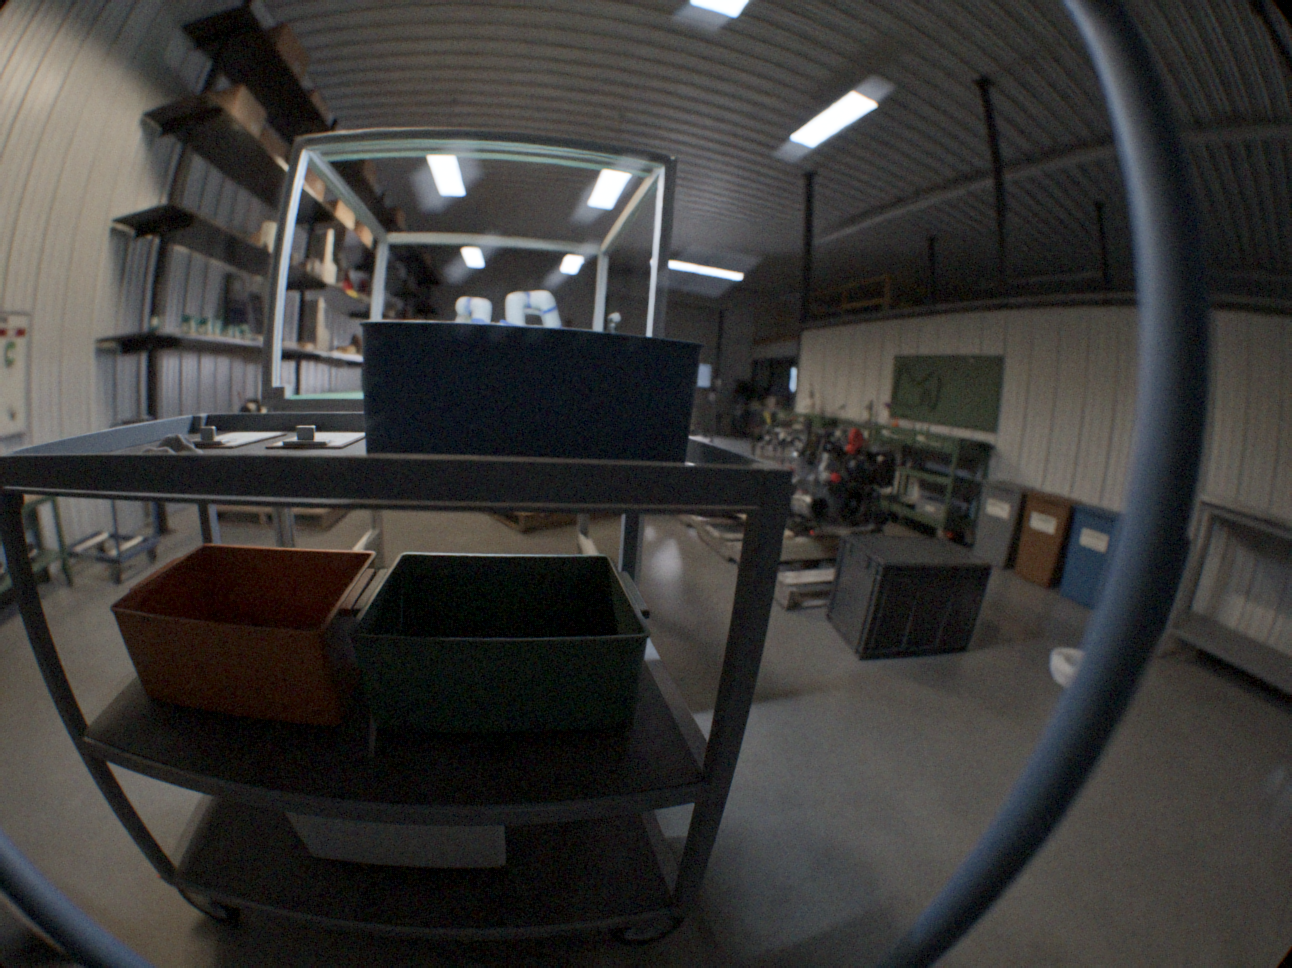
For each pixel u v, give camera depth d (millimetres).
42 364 997
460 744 495
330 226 4059
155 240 1755
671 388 486
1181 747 737
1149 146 58
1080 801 743
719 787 474
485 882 547
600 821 714
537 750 507
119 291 1547
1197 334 64
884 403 4250
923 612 1638
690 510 385
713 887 731
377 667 463
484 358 426
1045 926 431
